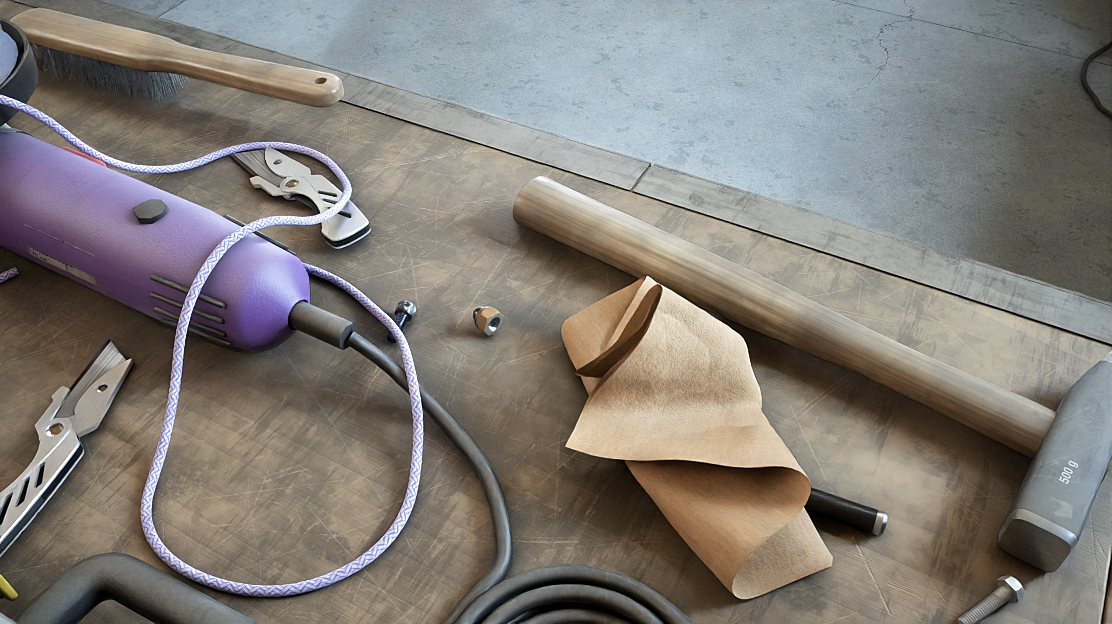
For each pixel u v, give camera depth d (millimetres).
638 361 408
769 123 2138
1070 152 2046
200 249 441
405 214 549
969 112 2160
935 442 427
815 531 387
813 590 377
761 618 369
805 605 373
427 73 2315
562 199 516
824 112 2166
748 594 374
